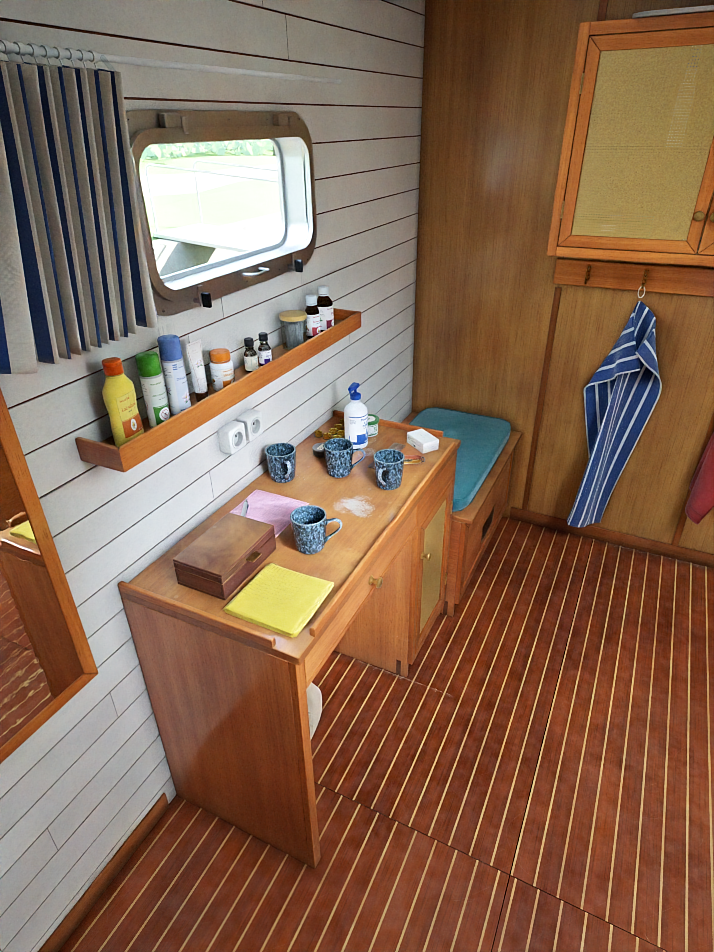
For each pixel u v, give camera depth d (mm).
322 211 1735
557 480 2653
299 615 1217
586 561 2568
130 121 1081
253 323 1548
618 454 2472
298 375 1808
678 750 1803
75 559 1186
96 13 989
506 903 1458
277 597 1266
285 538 1463
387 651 2023
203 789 1599
